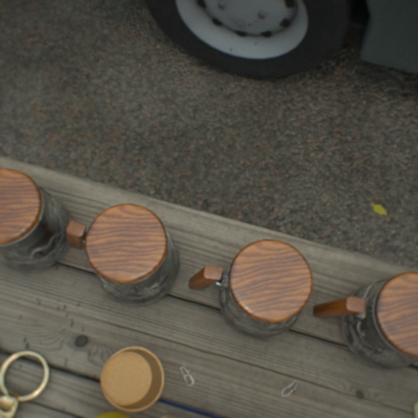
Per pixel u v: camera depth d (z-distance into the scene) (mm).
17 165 692
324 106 1602
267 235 662
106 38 1679
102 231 537
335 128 1578
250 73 1589
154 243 533
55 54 1660
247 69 1579
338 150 1555
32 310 632
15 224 540
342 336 623
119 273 523
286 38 1440
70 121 1584
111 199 677
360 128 1579
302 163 1542
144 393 553
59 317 629
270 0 1323
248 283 521
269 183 1521
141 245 533
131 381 557
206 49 1550
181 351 617
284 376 608
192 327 626
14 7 1717
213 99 1609
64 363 612
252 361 614
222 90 1619
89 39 1678
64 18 1704
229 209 1495
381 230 1477
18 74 1636
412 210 1496
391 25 1224
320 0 1236
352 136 1570
